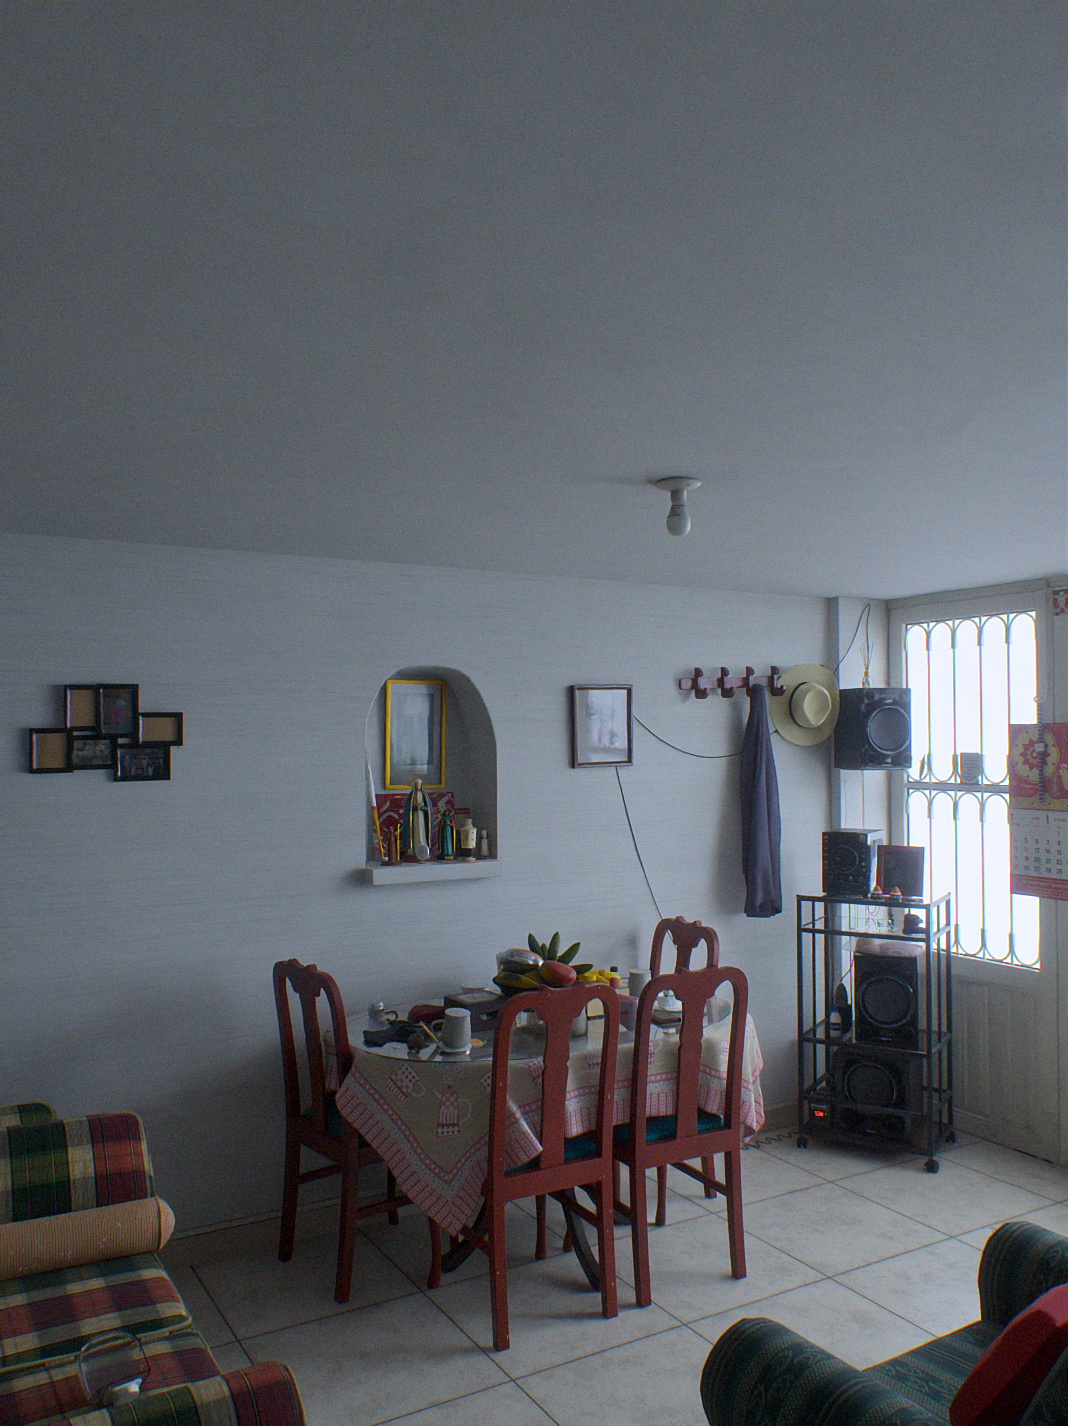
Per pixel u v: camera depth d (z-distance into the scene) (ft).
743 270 5.121
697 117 3.858
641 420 7.527
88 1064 11.766
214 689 12.484
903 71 3.596
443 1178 10.926
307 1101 12.922
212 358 6.271
